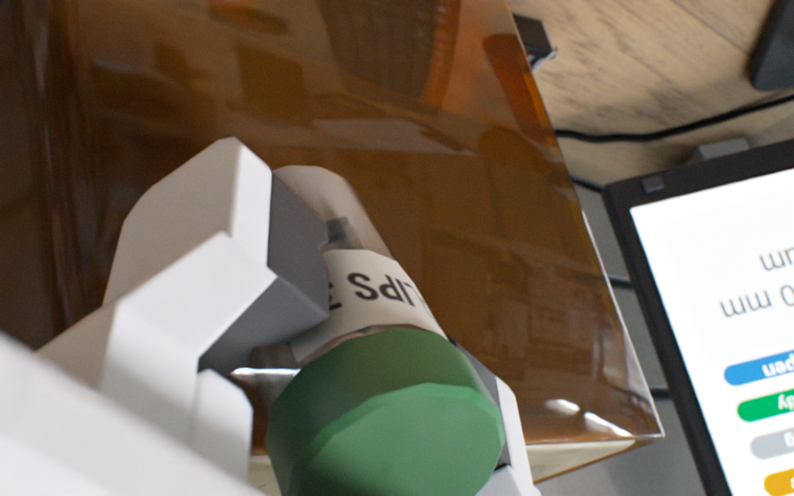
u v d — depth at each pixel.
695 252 0.566
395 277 0.101
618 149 0.771
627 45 0.621
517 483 0.107
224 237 0.079
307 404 0.085
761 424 0.530
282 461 0.087
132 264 0.090
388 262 0.103
